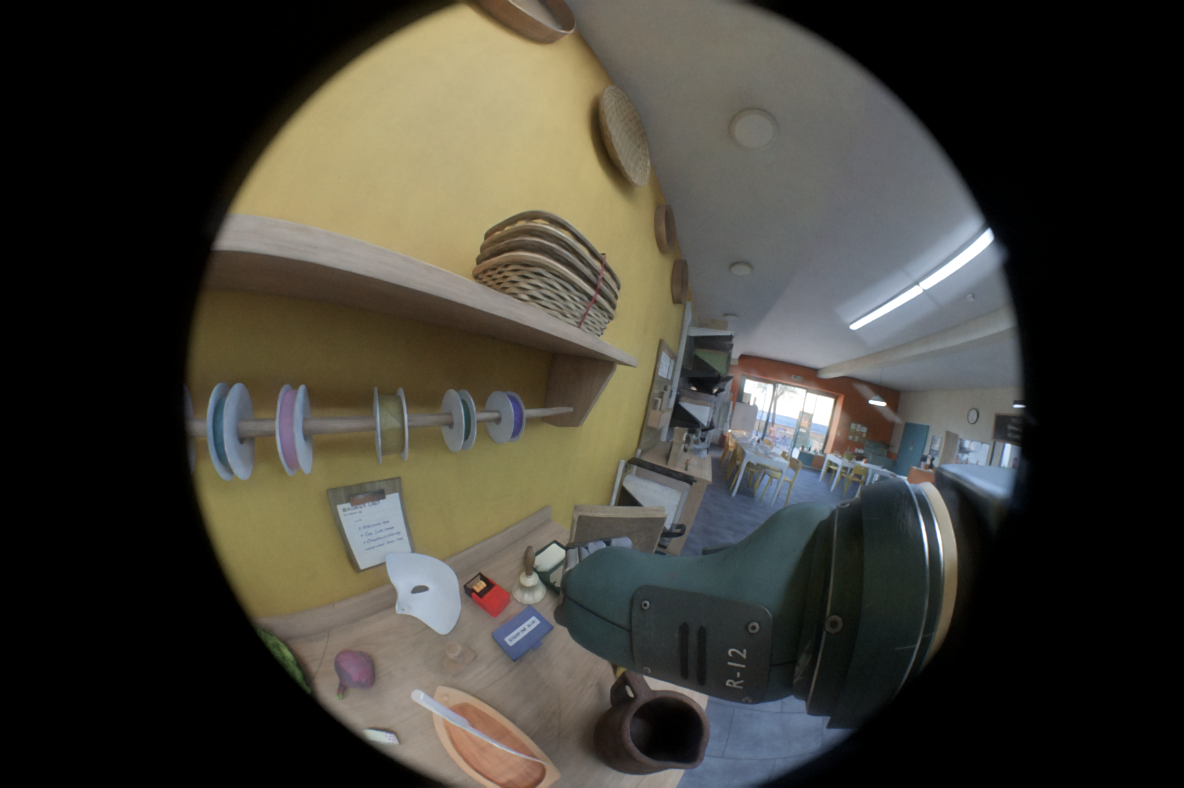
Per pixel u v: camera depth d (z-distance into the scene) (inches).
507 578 15.14
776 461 95.90
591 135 15.55
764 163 21.12
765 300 73.28
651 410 56.93
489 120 7.32
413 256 8.32
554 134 12.08
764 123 13.13
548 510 24.92
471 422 9.92
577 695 6.25
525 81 6.68
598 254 11.17
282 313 3.08
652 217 35.48
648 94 14.77
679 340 81.40
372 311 7.17
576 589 2.51
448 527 13.53
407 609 7.76
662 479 54.14
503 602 11.71
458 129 6.27
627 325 35.57
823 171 15.70
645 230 33.91
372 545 7.71
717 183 30.46
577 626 2.22
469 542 15.48
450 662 5.84
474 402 14.68
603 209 22.01
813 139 11.22
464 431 9.68
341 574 5.38
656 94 14.52
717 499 103.03
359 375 7.43
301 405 3.49
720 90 10.77
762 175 23.93
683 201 38.93
